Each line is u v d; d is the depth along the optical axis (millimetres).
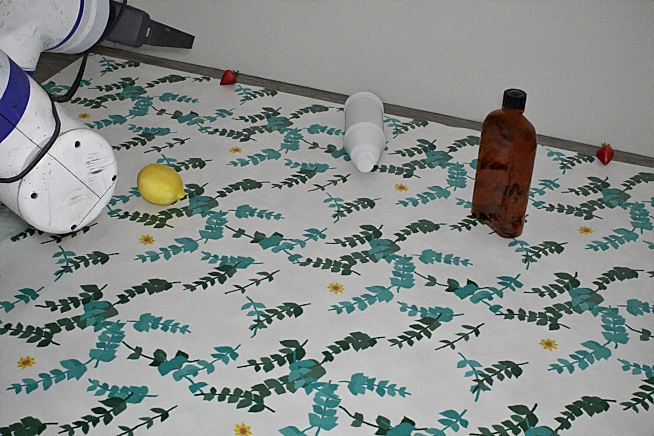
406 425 1141
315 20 1792
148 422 1130
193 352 1233
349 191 1561
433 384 1200
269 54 1862
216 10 1856
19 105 825
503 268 1404
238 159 1632
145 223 1465
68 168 870
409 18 1724
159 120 1735
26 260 1379
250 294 1334
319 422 1138
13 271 1357
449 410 1164
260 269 1381
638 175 1635
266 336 1262
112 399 1159
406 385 1197
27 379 1181
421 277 1378
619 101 1662
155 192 1472
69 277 1349
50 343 1237
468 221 1502
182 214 1489
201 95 1821
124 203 1508
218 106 1787
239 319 1289
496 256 1428
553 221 1510
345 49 1799
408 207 1528
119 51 1972
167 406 1153
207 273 1370
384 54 1776
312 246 1432
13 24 941
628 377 1222
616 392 1199
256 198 1535
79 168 878
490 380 1209
